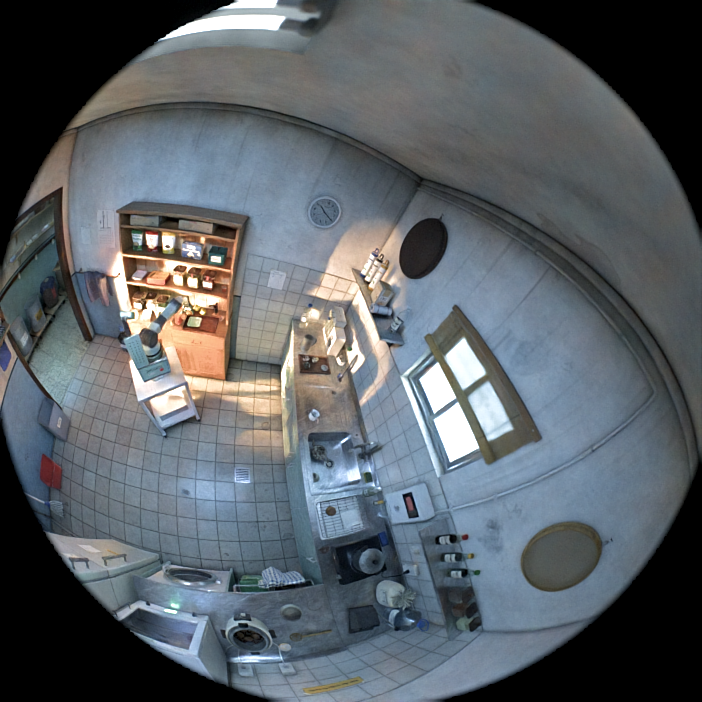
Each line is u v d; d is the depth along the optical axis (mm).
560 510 409
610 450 322
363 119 624
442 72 149
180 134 686
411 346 1398
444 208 1231
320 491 1249
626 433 281
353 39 107
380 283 1581
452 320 1099
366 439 1652
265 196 1326
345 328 2370
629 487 186
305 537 1187
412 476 1158
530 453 618
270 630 372
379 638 478
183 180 981
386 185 1458
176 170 893
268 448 2033
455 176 840
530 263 722
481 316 955
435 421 1206
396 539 1110
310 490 1225
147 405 1570
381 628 575
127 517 743
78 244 724
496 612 325
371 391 1726
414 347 1371
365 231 1754
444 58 106
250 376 2513
